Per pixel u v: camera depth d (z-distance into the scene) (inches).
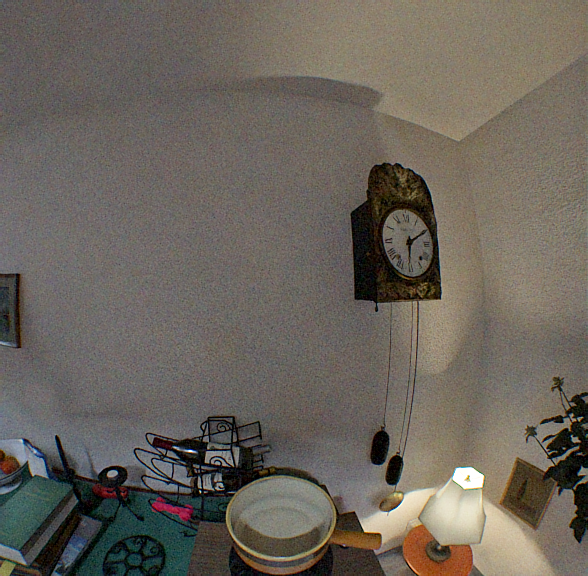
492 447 28.27
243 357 29.29
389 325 32.76
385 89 29.71
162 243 28.58
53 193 25.93
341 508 29.75
